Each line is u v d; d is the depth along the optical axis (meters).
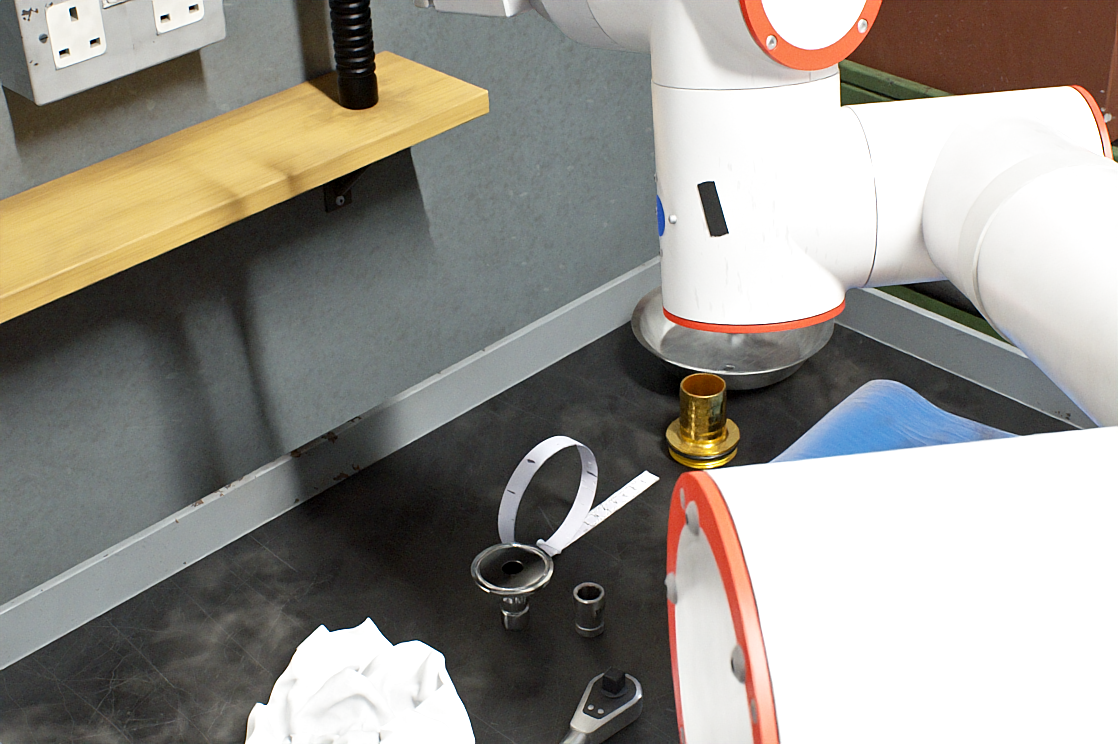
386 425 1.305
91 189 1.218
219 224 1.200
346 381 1.503
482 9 0.860
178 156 1.256
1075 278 0.628
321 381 1.483
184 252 1.336
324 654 1.089
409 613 1.167
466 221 1.536
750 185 0.758
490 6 0.854
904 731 0.371
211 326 1.380
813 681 0.372
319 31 1.351
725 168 0.758
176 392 1.379
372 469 1.301
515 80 1.516
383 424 1.302
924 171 0.768
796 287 0.774
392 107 1.312
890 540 0.389
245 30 1.303
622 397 1.368
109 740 1.079
